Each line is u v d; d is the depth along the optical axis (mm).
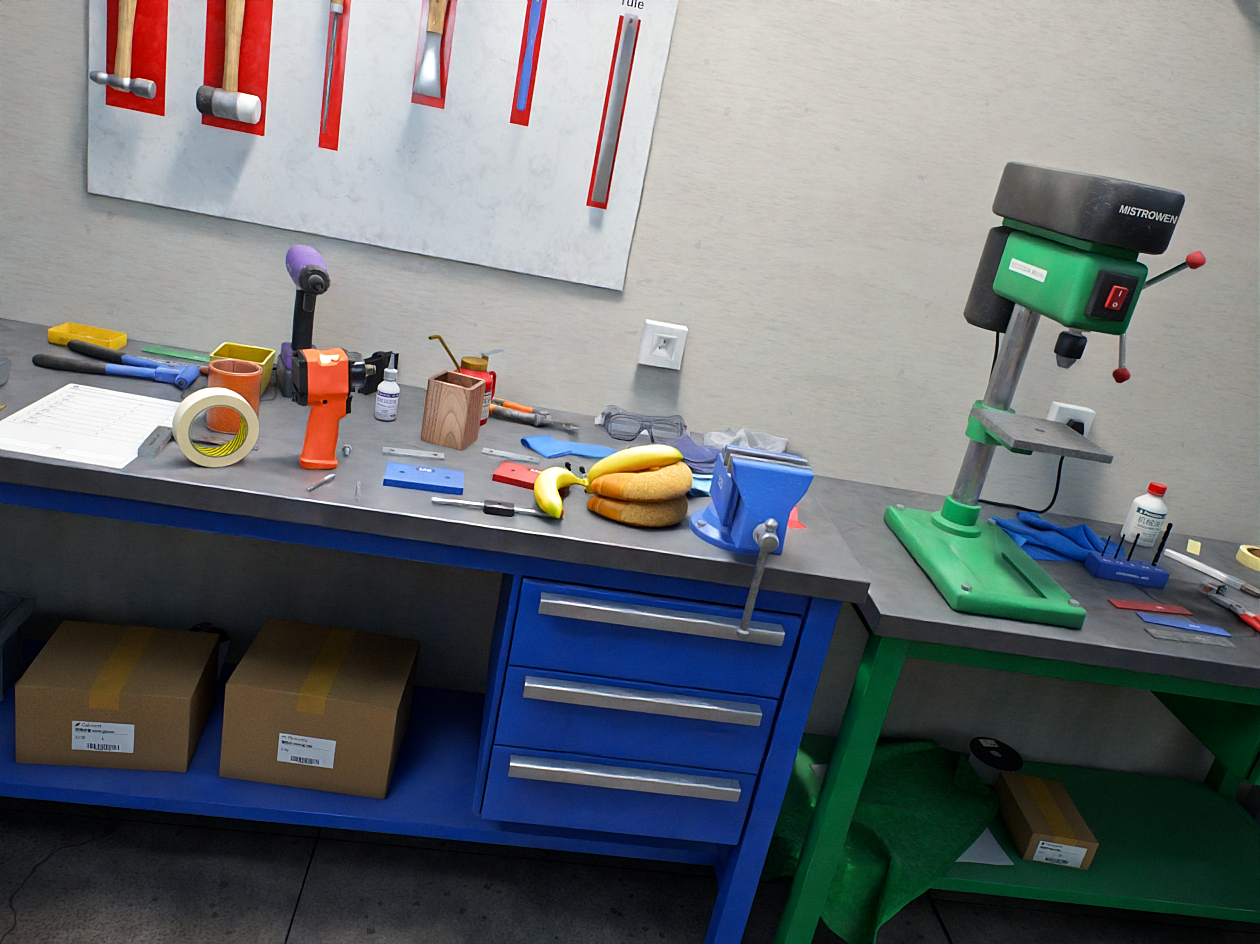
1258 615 1851
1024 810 2108
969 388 2134
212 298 1940
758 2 1833
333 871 1911
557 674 1586
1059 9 1881
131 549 2108
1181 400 2184
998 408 1805
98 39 1758
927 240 2014
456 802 1889
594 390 2068
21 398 1561
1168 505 2274
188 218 1885
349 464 1573
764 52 1864
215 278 1927
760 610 1745
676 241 1974
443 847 2025
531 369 2041
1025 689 2421
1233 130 1987
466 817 1857
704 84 1875
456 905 1892
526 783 1654
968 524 1874
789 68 1878
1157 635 1696
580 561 1494
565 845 1864
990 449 1833
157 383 1739
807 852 1784
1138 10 1893
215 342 1970
